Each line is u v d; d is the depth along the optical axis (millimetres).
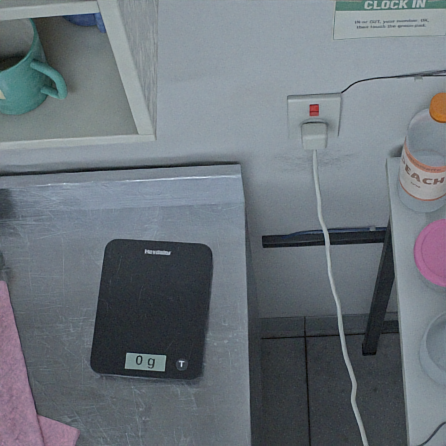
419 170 1379
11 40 1007
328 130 1478
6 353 1553
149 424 1507
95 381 1537
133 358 1529
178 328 1543
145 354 1530
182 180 1553
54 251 1622
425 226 1495
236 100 1411
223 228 1620
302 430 2337
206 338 1553
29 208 1636
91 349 1540
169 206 1640
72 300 1589
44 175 1563
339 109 1422
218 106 1426
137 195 1600
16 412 1512
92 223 1637
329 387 2373
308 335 2424
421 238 1418
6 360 1550
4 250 1628
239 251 1604
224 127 1484
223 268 1595
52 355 1556
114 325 1551
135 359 1528
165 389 1526
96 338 1544
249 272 1739
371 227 1841
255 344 1885
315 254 1973
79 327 1571
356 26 1242
